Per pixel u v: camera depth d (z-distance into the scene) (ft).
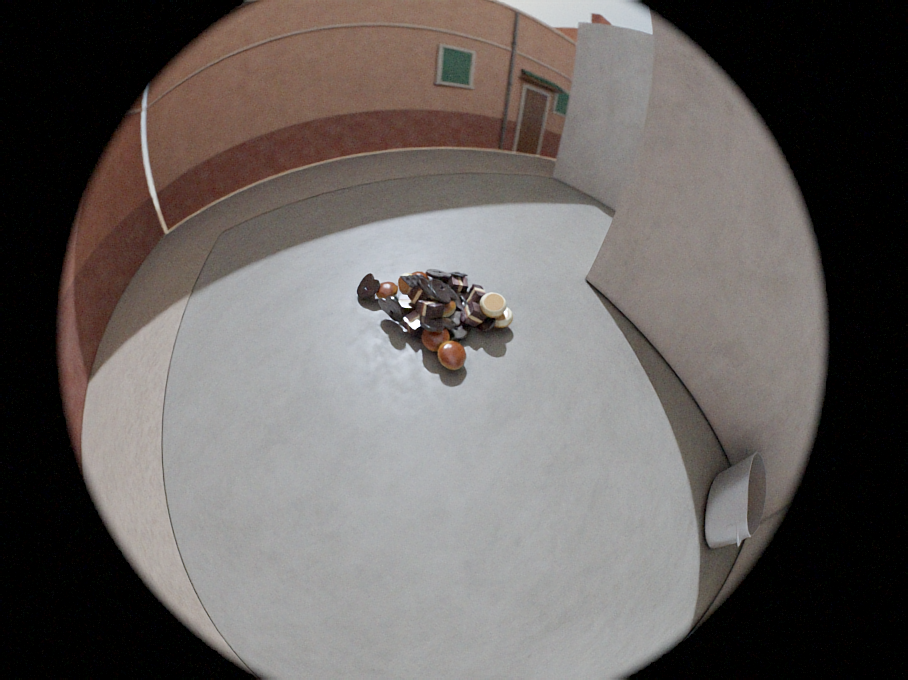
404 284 3.143
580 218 6.423
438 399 2.413
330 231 4.611
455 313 3.001
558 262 4.316
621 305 3.459
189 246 4.795
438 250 4.187
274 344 2.675
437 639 0.844
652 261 2.640
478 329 3.045
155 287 3.421
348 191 6.491
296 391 2.313
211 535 1.022
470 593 1.205
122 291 3.233
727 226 1.239
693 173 1.375
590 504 1.696
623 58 2.718
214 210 7.159
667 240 2.268
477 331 3.022
